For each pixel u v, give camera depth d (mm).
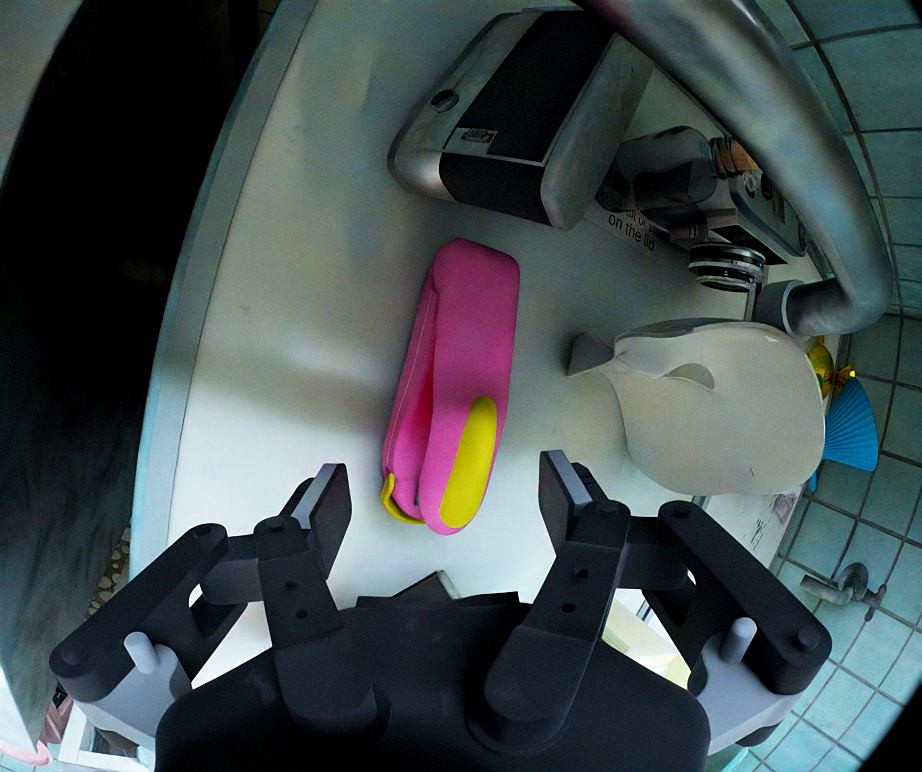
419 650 58
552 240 213
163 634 67
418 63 181
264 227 175
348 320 191
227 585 93
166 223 357
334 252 185
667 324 116
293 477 195
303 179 176
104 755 274
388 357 198
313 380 191
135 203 259
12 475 155
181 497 182
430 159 152
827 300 76
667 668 175
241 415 184
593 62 120
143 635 59
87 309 227
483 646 56
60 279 179
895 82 72
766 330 104
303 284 183
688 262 247
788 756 189
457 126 147
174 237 404
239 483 188
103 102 158
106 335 275
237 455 186
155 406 185
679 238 213
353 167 181
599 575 60
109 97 161
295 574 73
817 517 380
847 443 247
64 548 234
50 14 93
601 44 121
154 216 313
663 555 75
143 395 441
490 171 133
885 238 207
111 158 194
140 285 332
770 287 109
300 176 176
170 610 71
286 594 67
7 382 144
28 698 142
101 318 256
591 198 134
